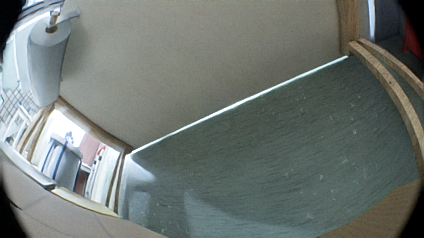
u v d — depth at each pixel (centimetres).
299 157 24.2
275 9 19.5
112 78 31.6
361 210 7.7
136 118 47.2
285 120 31.5
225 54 29.7
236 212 24.9
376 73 10.1
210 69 33.1
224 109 48.2
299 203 18.5
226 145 38.4
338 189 14.5
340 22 15.9
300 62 30.0
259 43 27.0
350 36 15.5
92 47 21.7
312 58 28.3
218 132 43.3
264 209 22.0
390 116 9.1
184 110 45.0
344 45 20.1
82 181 163.7
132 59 28.2
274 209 20.8
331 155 19.3
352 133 17.5
